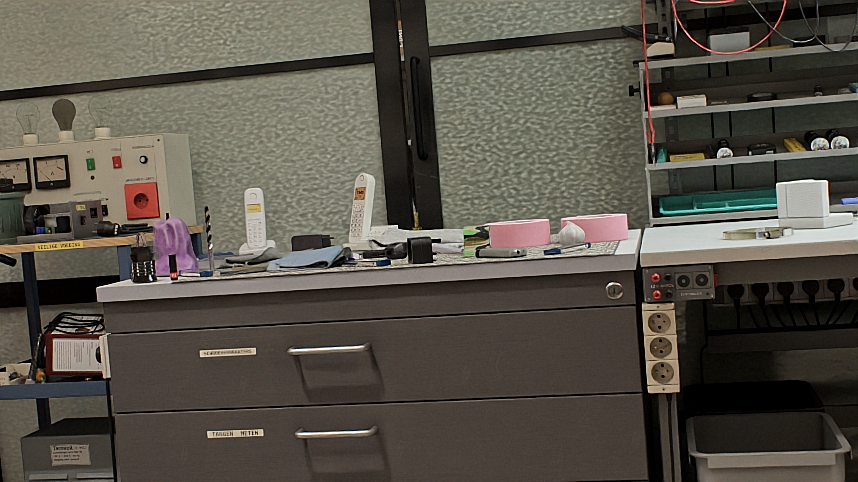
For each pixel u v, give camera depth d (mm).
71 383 2579
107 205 2816
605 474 2002
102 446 2696
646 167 2577
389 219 2923
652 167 2574
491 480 2043
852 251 1883
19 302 3148
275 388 2111
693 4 2662
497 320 2020
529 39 2821
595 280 1981
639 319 2104
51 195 2843
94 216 2684
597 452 2002
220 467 2144
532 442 2024
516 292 2009
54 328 2706
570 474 2014
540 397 2016
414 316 2070
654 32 2760
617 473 1998
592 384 1995
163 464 2167
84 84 3063
